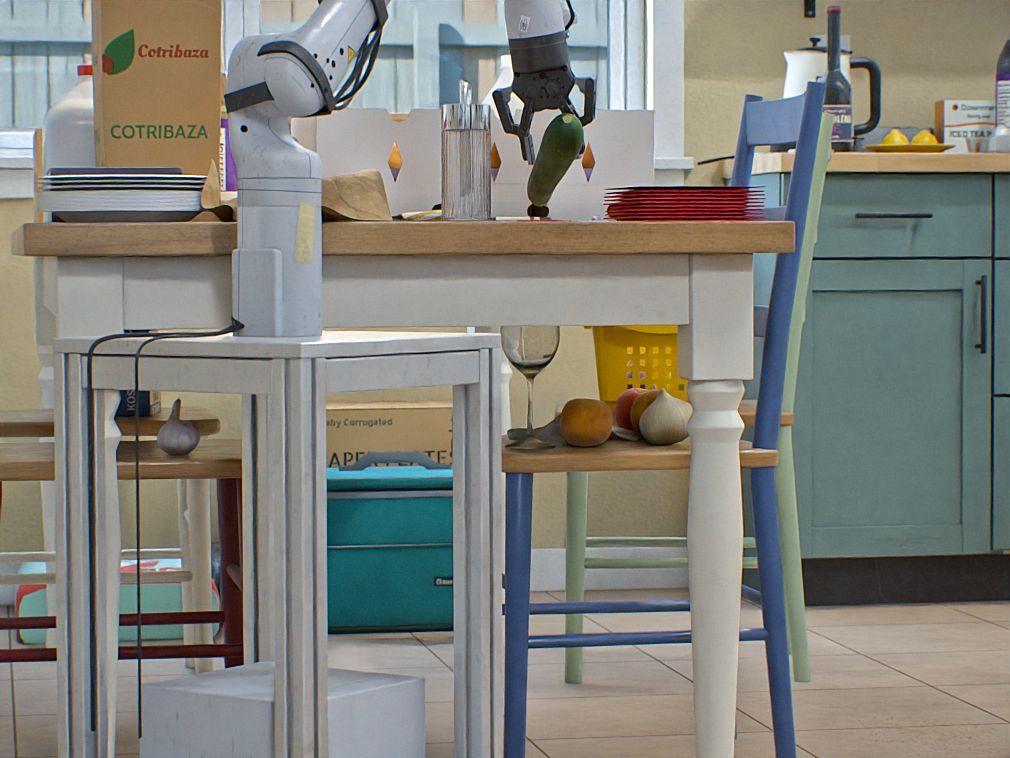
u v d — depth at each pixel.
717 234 3.500
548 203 4.123
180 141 4.049
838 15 5.703
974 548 5.699
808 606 5.731
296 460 2.867
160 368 2.970
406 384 3.007
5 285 5.784
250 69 3.051
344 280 3.487
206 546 4.559
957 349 5.682
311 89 3.041
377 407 5.653
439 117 4.089
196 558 4.556
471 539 3.133
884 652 5.074
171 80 4.043
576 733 4.237
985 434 5.692
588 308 3.542
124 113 4.033
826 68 5.785
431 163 4.091
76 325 3.417
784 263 3.824
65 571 3.058
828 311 5.631
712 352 3.558
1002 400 5.695
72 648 3.066
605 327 4.722
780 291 3.824
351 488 5.331
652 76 5.987
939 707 4.464
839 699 4.547
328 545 5.325
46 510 5.046
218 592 5.443
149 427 4.525
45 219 4.356
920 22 6.100
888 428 5.664
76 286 3.415
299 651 2.875
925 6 6.100
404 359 3.003
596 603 4.143
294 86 3.028
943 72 6.114
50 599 5.059
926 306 5.667
